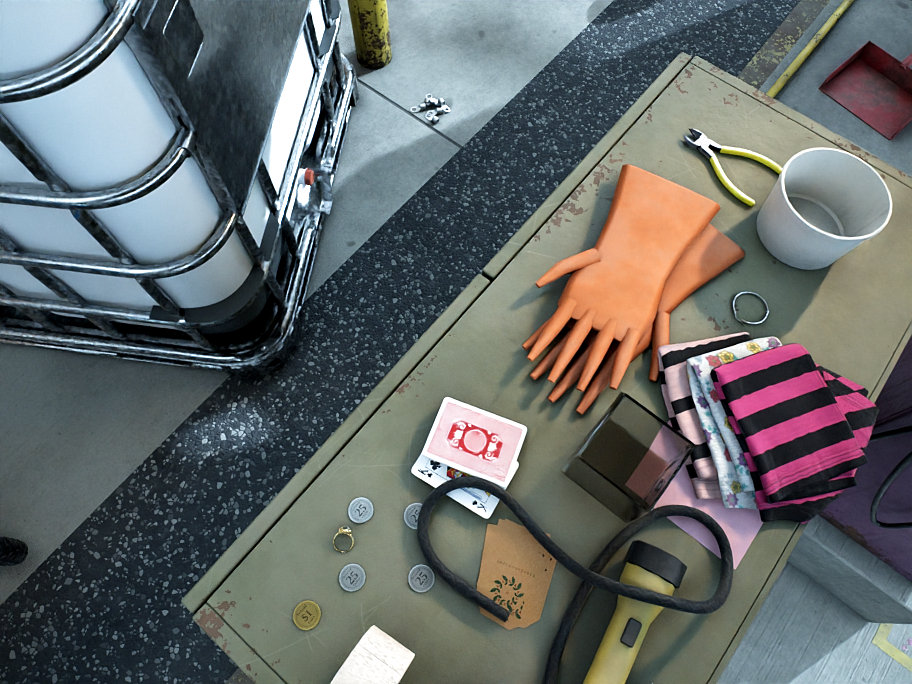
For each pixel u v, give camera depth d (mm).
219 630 554
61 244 1066
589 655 549
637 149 772
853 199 700
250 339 1466
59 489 1445
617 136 784
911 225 733
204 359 1454
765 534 591
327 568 576
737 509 600
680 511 589
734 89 814
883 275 705
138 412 1521
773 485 583
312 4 1469
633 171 731
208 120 954
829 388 639
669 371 639
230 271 1231
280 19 1191
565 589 571
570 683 540
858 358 664
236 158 1073
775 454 596
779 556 584
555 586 572
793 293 695
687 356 648
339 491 604
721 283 699
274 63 1189
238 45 1024
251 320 1421
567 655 549
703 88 814
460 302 689
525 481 610
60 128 787
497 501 594
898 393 925
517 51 2008
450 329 674
